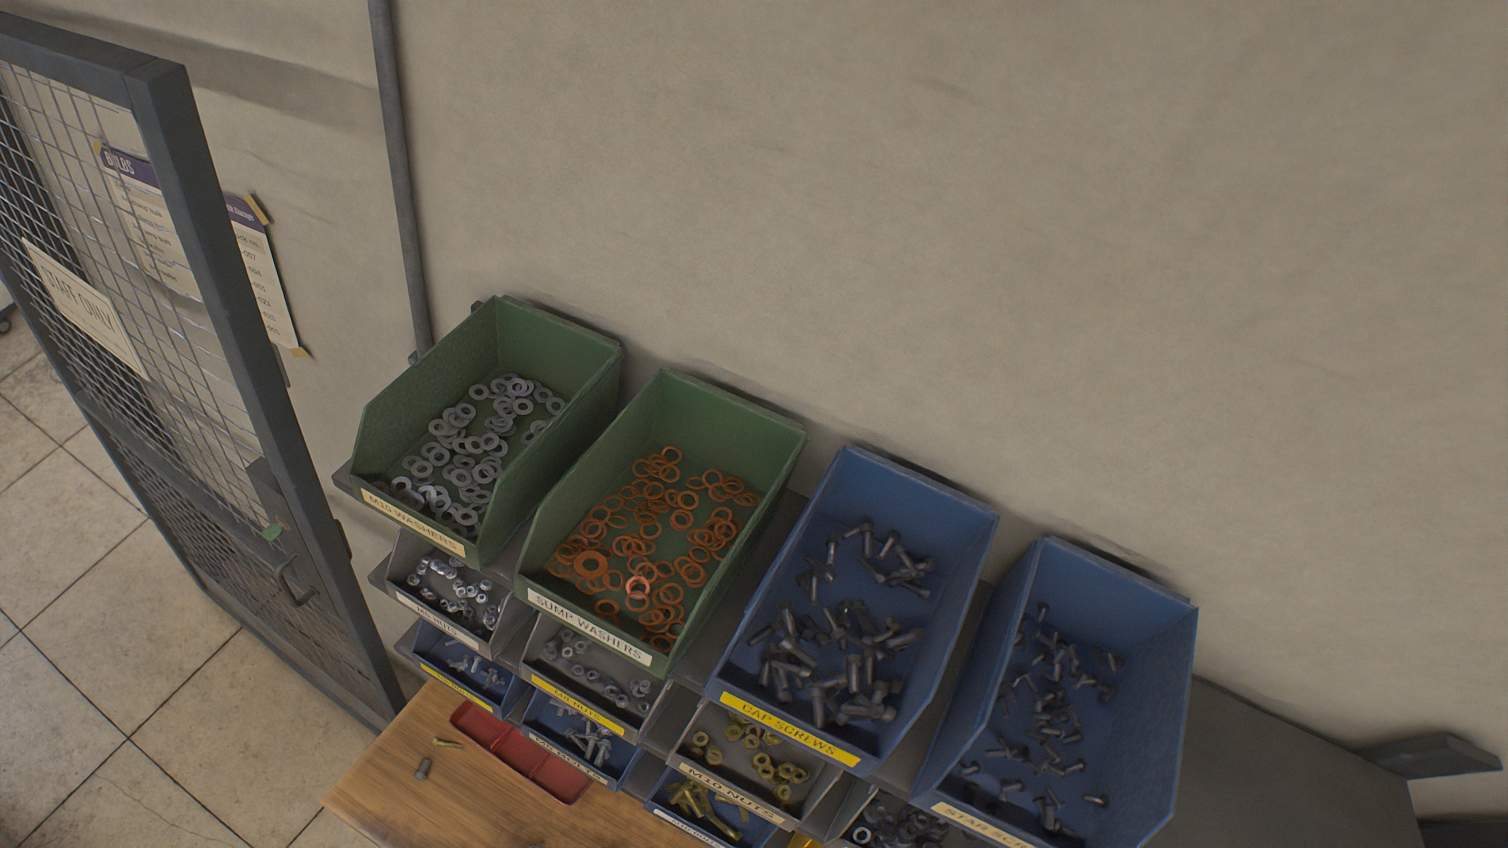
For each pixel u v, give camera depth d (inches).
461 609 35.76
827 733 22.57
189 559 90.20
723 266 27.19
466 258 34.91
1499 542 17.24
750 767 31.45
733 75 22.09
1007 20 16.63
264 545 56.75
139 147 45.31
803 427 30.03
